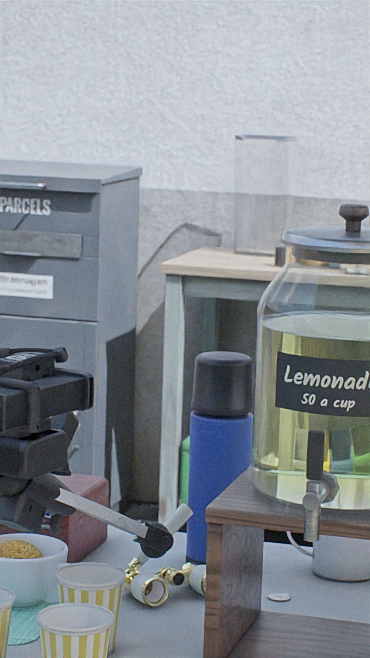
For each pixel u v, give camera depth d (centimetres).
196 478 199.8
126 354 480.3
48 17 490.9
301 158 476.3
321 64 470.6
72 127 494.0
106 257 456.2
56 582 185.3
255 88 476.9
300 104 474.0
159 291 494.2
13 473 160.3
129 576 191.4
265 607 189.7
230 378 196.9
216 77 479.6
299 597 193.6
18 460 159.6
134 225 478.4
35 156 498.6
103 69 488.6
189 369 495.2
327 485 158.2
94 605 162.8
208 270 440.1
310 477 154.7
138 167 476.2
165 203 489.5
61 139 495.5
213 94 480.6
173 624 183.1
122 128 489.7
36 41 493.0
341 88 470.1
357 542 198.7
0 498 170.1
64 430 173.2
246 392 198.4
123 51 486.1
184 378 496.1
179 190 487.8
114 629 172.6
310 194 477.1
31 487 169.3
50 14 490.6
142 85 486.1
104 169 469.0
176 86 483.3
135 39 484.6
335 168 474.0
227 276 438.9
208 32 478.3
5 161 484.7
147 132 487.8
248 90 477.6
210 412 197.5
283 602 191.6
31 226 454.6
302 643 174.5
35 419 154.7
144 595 187.2
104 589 170.0
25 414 154.4
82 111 492.4
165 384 449.4
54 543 190.9
